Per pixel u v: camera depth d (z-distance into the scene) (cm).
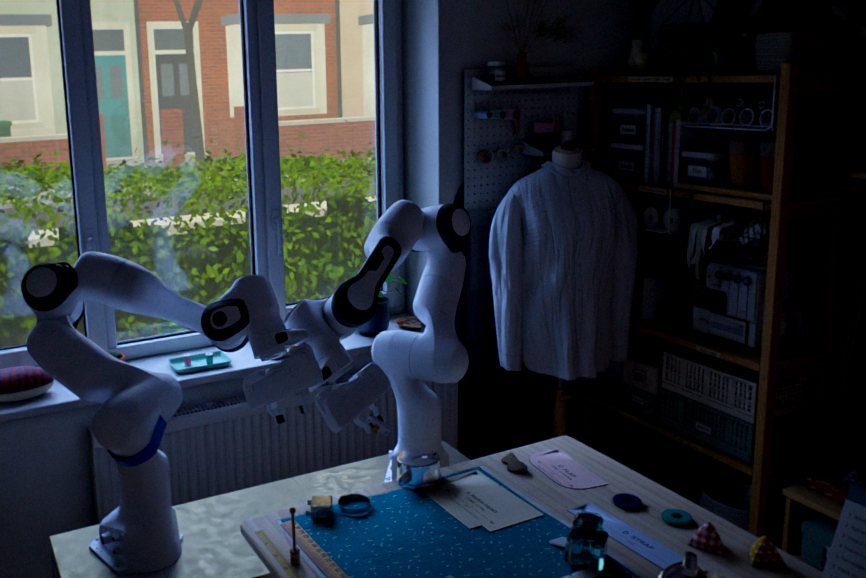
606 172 360.1
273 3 309.8
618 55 352.9
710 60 282.6
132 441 178.4
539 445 215.8
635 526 177.0
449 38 316.8
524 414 361.5
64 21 280.1
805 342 299.6
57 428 276.5
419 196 338.5
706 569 161.3
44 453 276.0
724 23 311.2
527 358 318.6
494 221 313.1
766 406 282.3
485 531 176.8
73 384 186.4
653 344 339.8
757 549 162.2
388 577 162.0
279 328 191.7
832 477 280.6
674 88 347.0
